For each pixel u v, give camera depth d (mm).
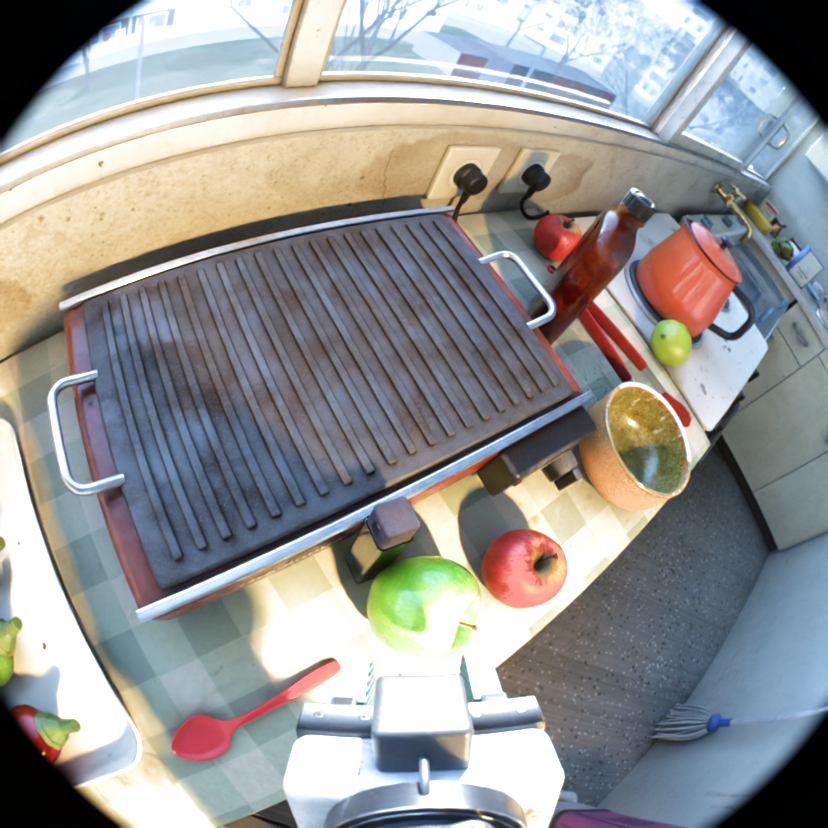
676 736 1035
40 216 227
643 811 840
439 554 370
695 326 631
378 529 261
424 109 392
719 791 697
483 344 374
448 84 432
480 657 205
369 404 315
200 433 265
